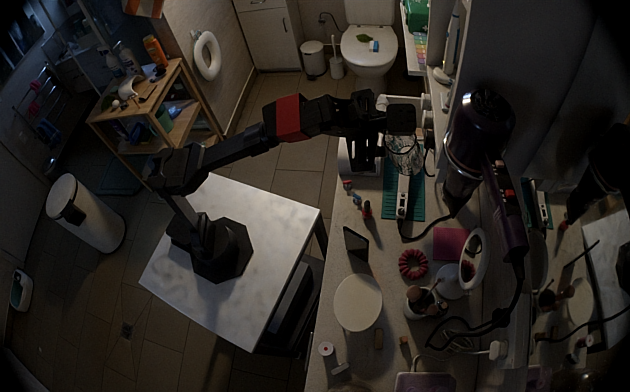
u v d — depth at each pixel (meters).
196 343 1.545
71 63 2.158
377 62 1.745
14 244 1.878
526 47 0.312
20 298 1.792
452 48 0.605
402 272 0.785
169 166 0.576
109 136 2.518
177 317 1.630
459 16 0.577
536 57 0.319
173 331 1.591
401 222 0.844
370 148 0.541
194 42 1.571
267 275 0.902
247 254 0.933
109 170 2.285
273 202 1.015
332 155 2.000
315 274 1.431
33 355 1.542
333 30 2.307
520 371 0.421
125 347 1.561
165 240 1.007
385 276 0.806
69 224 1.496
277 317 1.260
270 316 0.852
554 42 0.284
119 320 1.653
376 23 2.008
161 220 1.963
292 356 1.268
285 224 0.972
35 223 2.174
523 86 0.371
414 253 0.802
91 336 1.611
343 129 0.479
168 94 2.344
